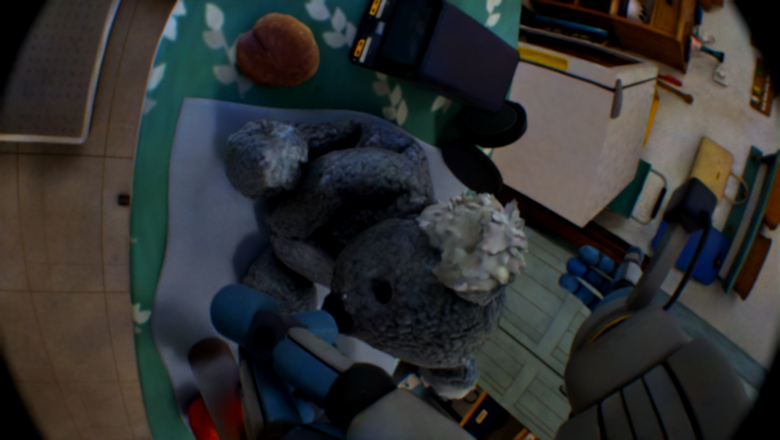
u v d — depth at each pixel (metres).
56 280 0.862
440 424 0.072
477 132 0.346
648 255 1.530
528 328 1.518
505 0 0.337
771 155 0.879
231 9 0.199
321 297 0.382
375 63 0.246
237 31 0.211
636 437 0.080
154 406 0.302
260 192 0.231
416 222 0.212
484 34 0.239
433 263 0.194
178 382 0.309
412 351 0.199
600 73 0.732
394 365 0.553
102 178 0.876
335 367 0.083
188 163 0.234
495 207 0.191
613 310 0.162
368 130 0.286
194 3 0.182
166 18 0.787
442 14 0.210
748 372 0.806
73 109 0.606
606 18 1.321
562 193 0.980
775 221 0.858
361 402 0.076
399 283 0.195
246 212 0.283
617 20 1.270
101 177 0.871
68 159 0.768
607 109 0.759
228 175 0.236
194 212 0.253
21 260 0.738
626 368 0.126
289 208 0.252
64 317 0.921
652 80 0.918
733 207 1.148
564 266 1.411
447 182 0.418
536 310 1.496
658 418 0.079
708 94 1.227
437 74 0.232
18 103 0.481
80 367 1.025
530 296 1.522
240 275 0.306
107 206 0.921
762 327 0.973
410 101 0.332
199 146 0.233
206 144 0.236
